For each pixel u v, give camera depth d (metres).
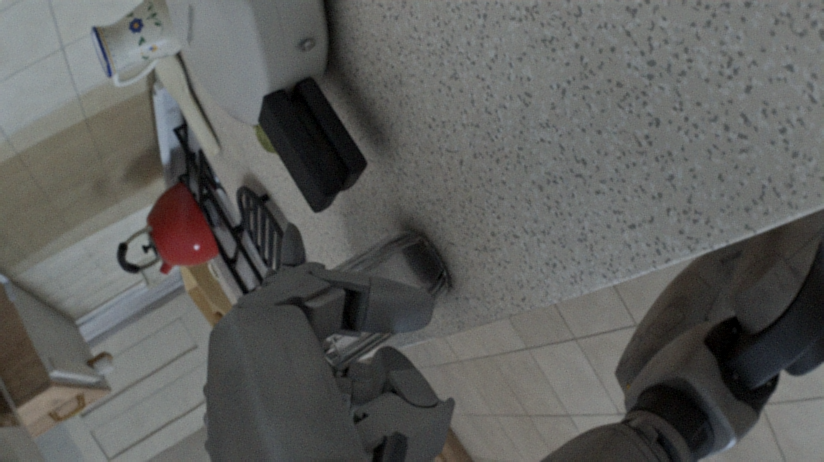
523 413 2.598
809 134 0.162
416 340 0.560
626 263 0.275
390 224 0.477
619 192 0.257
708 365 0.467
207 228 1.263
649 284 1.547
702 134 0.203
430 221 0.420
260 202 0.723
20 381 1.241
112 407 2.947
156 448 2.984
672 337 0.628
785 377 1.241
